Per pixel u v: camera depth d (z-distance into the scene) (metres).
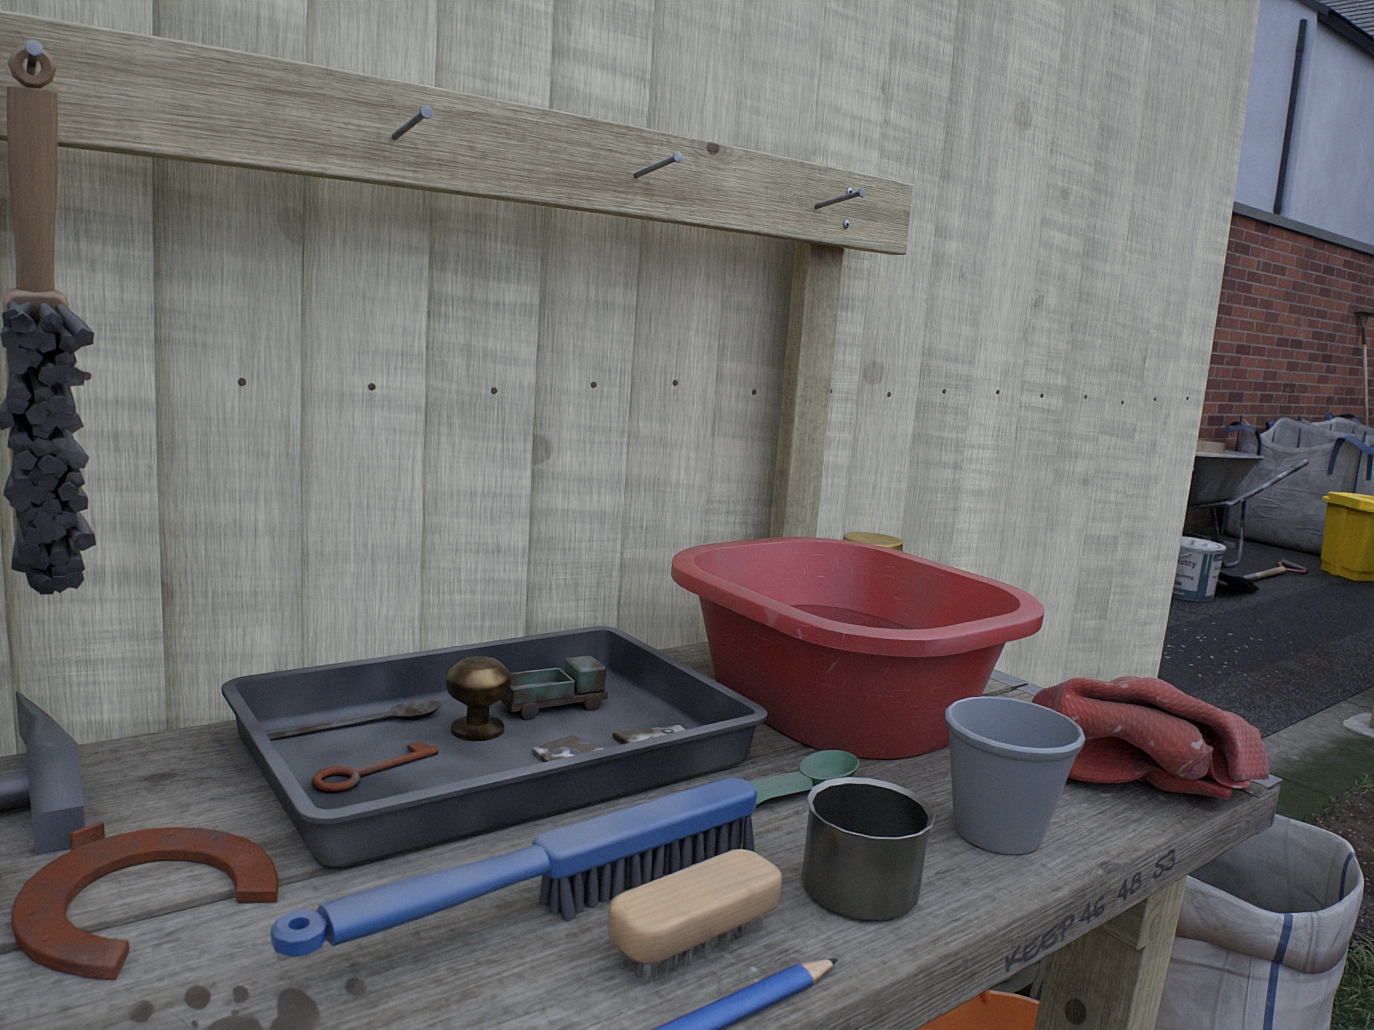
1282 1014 1.168
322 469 0.767
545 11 0.790
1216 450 5.027
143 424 0.677
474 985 0.447
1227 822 0.676
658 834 0.530
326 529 0.778
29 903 0.462
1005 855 0.595
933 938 0.507
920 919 0.524
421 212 0.763
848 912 0.517
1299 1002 1.172
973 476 1.247
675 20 0.871
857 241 0.949
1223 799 0.688
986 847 0.597
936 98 1.071
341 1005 0.426
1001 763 0.575
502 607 0.877
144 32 0.629
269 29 0.676
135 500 0.684
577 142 0.756
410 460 0.798
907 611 0.872
